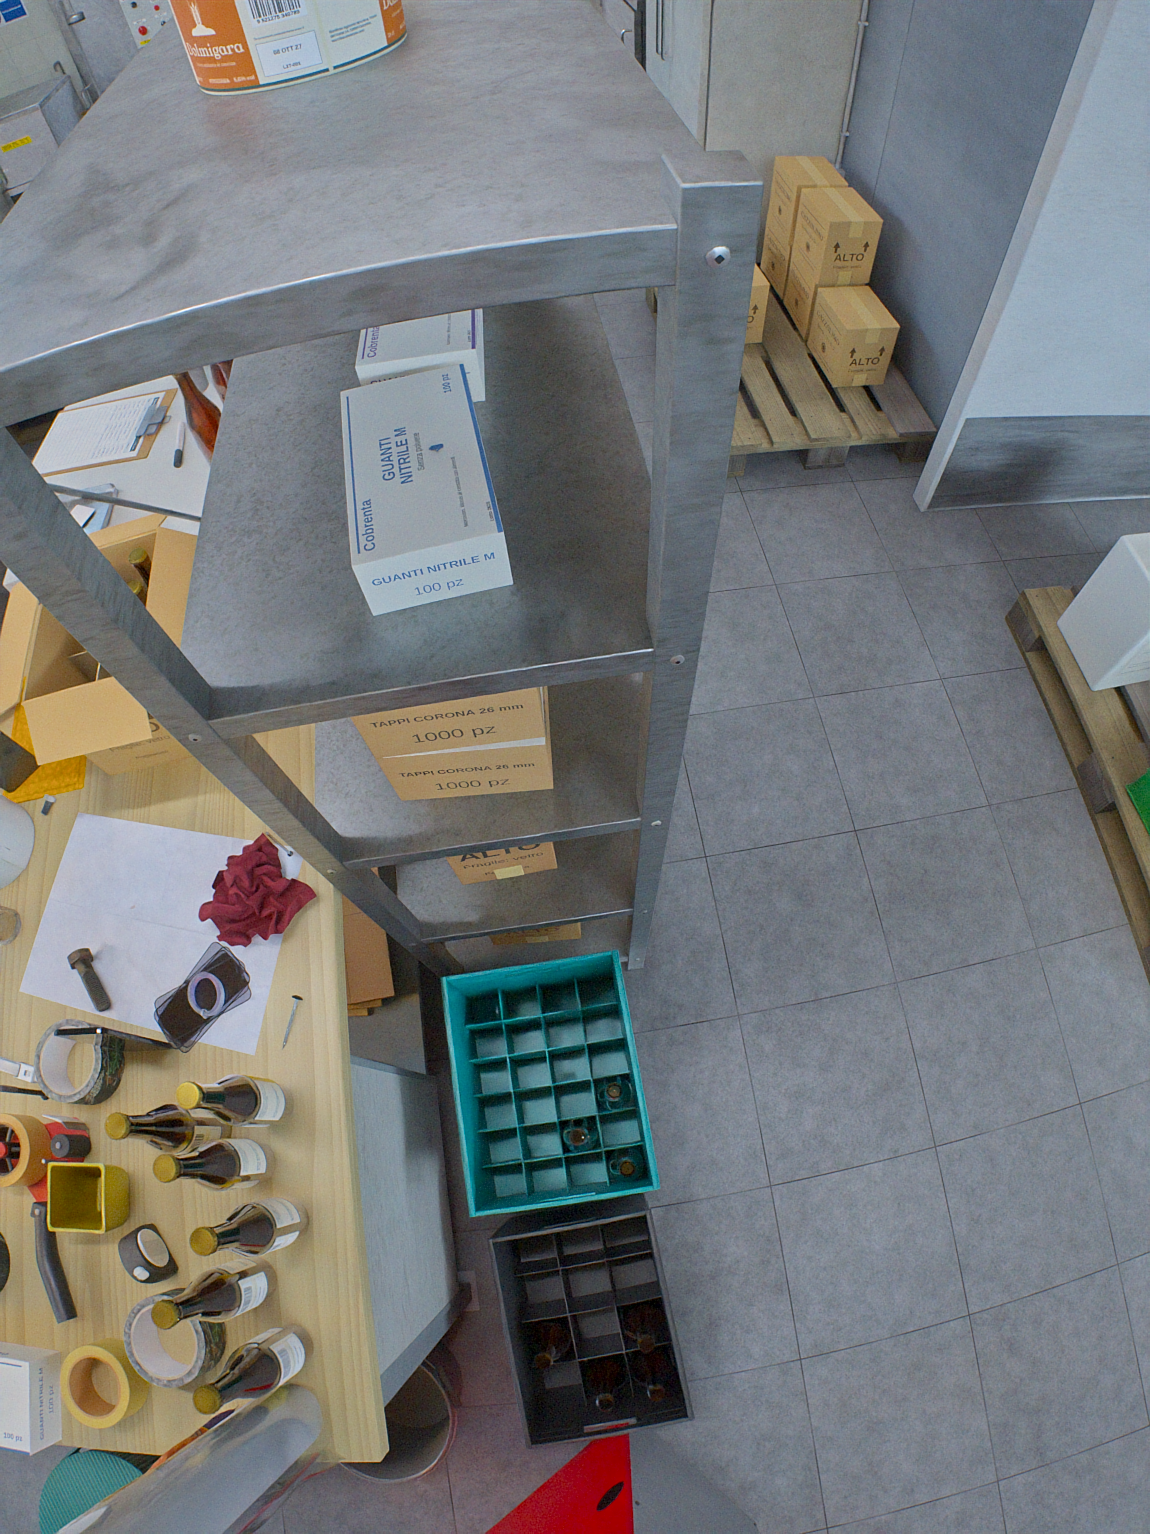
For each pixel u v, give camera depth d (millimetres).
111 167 401
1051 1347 1330
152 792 1133
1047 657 2072
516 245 296
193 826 1103
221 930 1028
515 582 638
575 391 744
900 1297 1426
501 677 607
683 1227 1540
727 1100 1656
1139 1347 1297
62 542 413
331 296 304
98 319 302
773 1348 1406
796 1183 1562
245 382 801
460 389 661
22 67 3342
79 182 397
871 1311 1420
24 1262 830
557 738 978
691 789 1995
